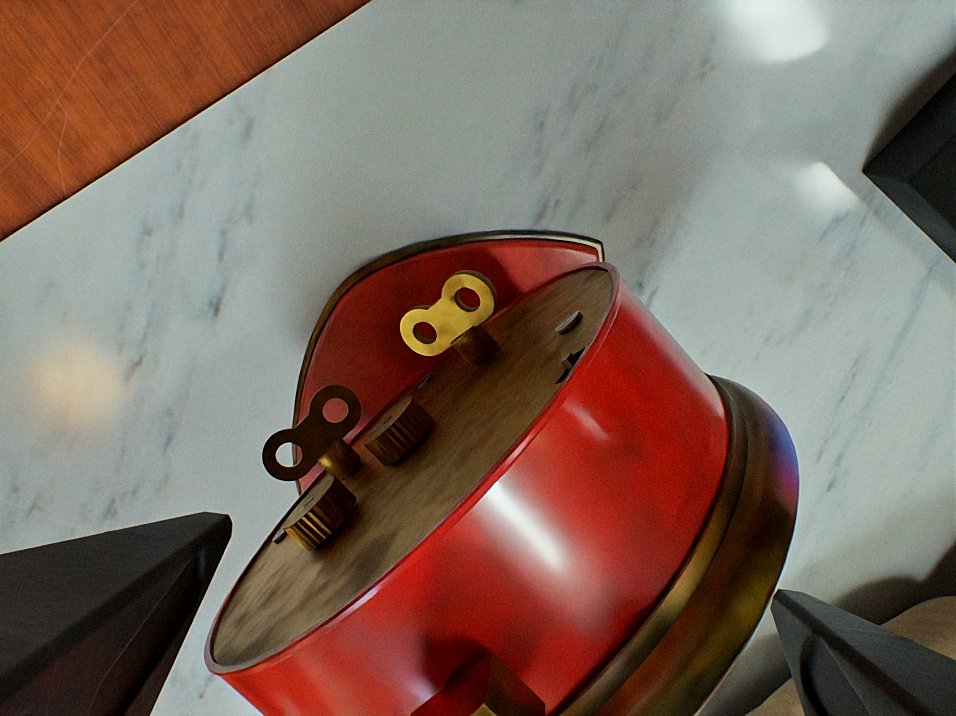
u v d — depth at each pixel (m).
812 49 0.142
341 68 0.137
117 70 0.136
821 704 0.085
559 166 0.146
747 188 0.150
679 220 0.152
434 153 0.143
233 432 0.160
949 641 0.165
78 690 0.062
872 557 0.184
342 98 0.139
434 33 0.136
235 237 0.146
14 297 0.147
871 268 0.158
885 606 0.189
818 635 0.087
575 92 0.142
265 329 0.153
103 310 0.149
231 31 0.135
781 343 0.163
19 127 0.138
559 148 0.145
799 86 0.144
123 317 0.150
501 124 0.143
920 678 0.075
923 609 0.176
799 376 0.166
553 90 0.141
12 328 0.149
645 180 0.148
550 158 0.145
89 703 0.064
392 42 0.136
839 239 0.155
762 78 0.143
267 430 0.160
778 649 0.192
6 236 0.144
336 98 0.139
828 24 0.141
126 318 0.150
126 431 0.158
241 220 0.145
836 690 0.083
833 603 0.188
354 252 0.149
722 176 0.149
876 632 0.087
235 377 0.156
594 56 0.140
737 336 0.161
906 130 0.146
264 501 0.166
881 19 0.141
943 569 0.187
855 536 0.182
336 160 0.142
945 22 0.142
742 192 0.151
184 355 0.153
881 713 0.073
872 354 0.165
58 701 0.059
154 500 0.164
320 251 0.148
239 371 0.155
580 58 0.140
